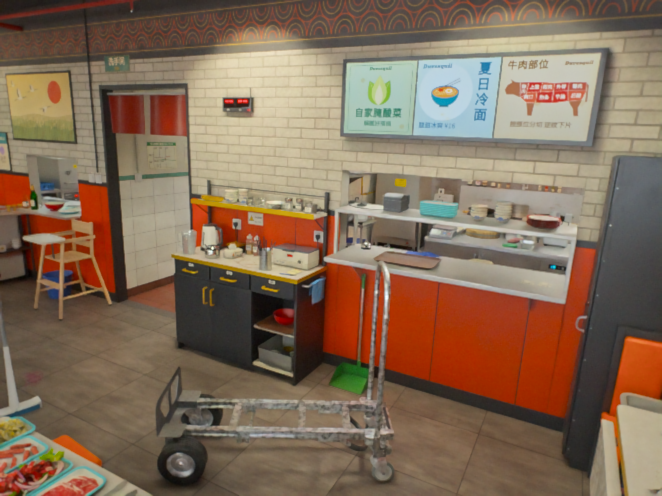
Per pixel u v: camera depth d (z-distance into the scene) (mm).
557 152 2738
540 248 4759
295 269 3467
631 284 2379
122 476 2504
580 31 2566
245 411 2768
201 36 3783
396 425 3047
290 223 3735
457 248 4971
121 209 4855
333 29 3239
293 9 3352
